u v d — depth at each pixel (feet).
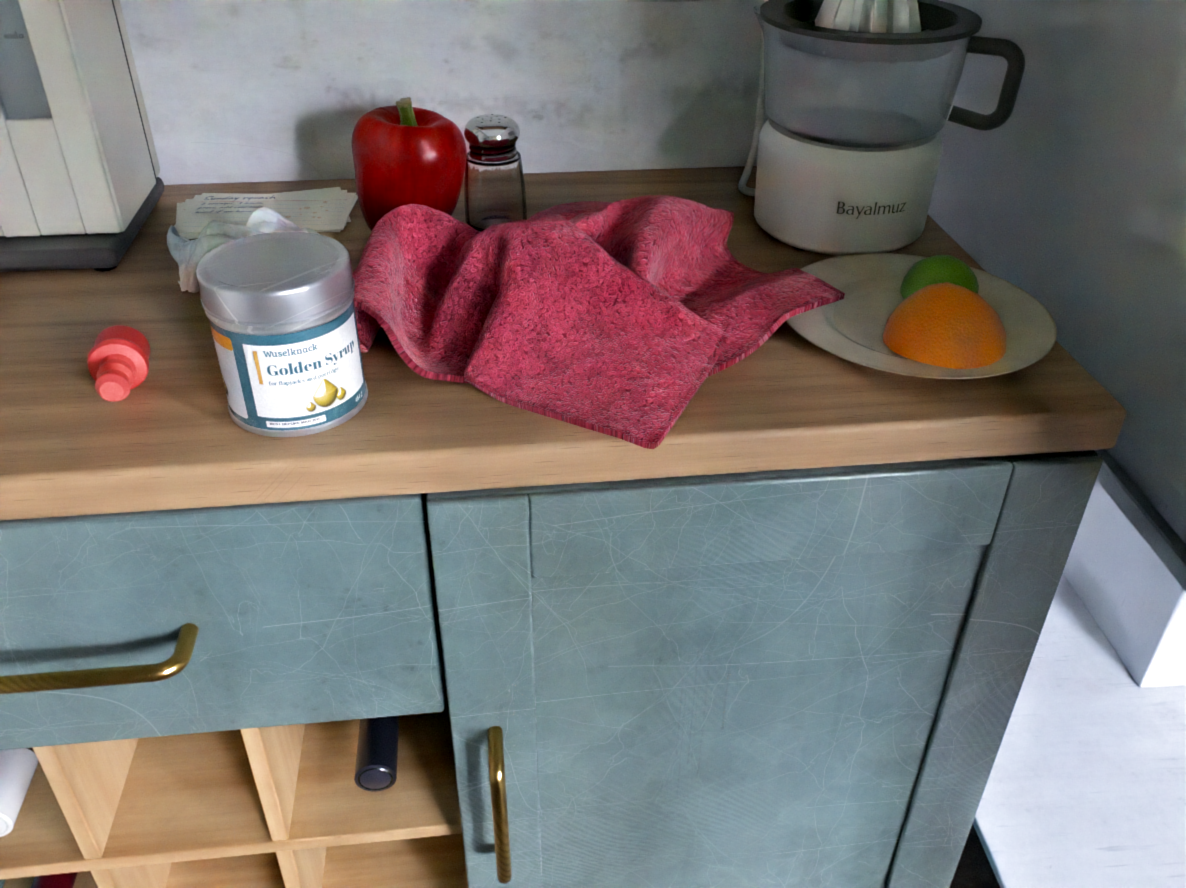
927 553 2.038
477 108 2.778
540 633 2.033
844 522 1.941
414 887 2.799
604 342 1.929
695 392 1.879
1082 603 4.609
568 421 1.821
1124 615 4.284
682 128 2.878
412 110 2.362
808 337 2.003
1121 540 4.287
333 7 2.591
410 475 1.765
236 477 1.724
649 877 2.566
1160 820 3.679
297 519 1.801
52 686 1.794
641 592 2.003
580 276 1.963
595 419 1.809
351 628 1.964
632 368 1.891
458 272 2.023
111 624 1.886
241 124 2.726
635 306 1.968
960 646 2.189
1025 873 3.501
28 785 2.409
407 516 1.827
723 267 2.325
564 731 2.210
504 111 2.791
